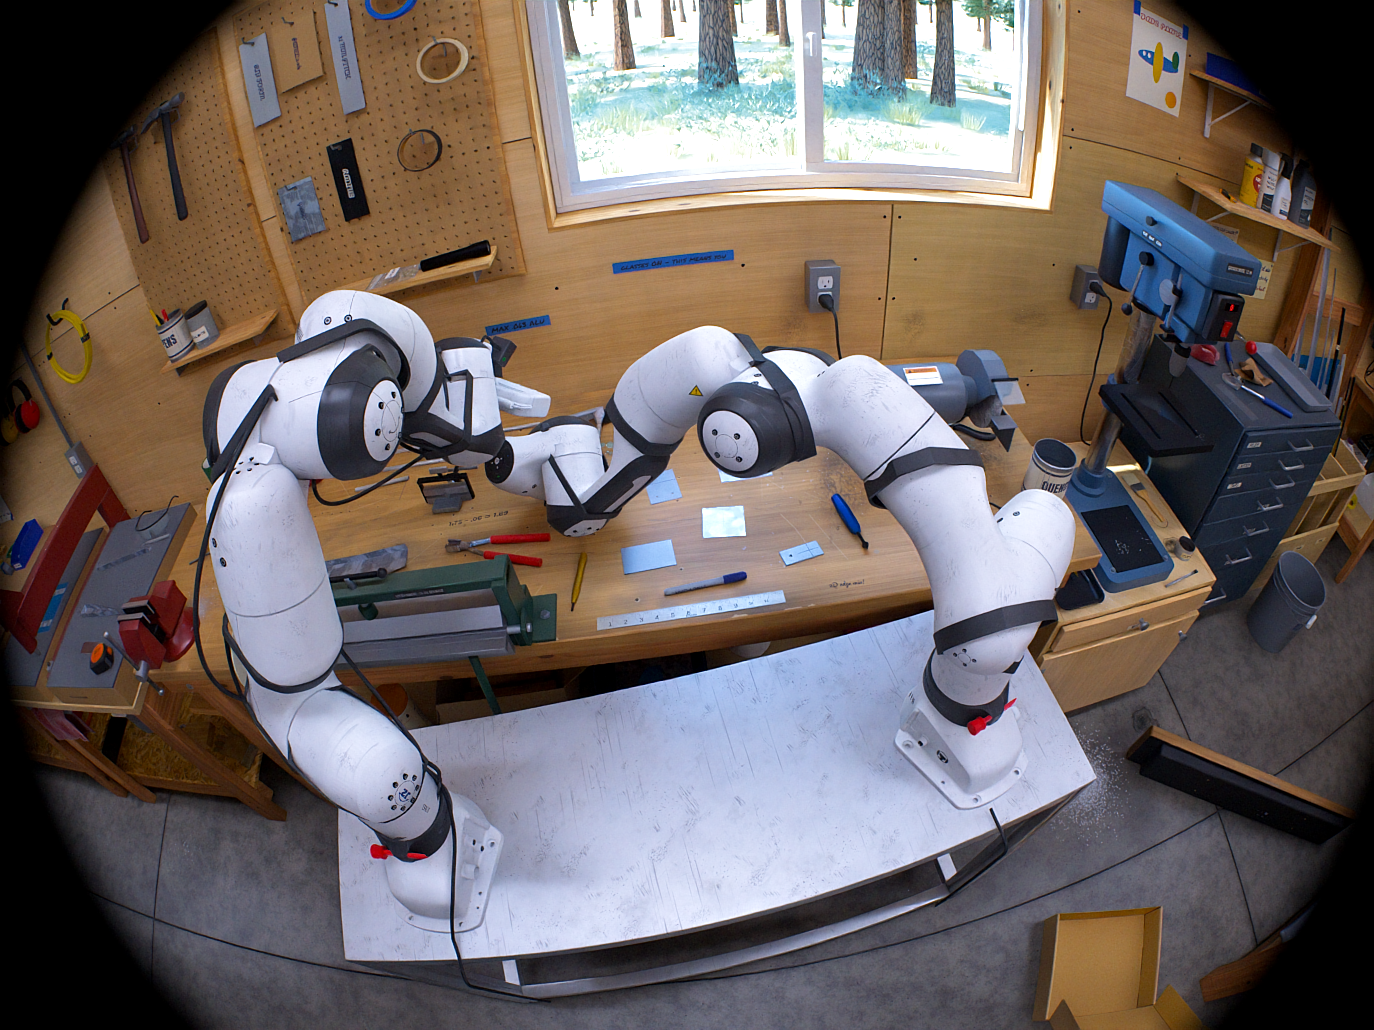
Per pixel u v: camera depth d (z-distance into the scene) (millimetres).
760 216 1254
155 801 1617
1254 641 1818
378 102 909
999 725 788
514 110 1010
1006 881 1444
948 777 831
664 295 1370
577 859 797
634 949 1420
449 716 1503
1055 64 994
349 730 523
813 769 873
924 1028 1190
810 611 1051
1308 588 1672
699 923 728
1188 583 1348
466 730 942
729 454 670
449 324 1336
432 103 942
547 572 1129
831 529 1156
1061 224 1284
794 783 861
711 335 726
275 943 1333
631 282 1336
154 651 929
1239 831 1345
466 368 825
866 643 1012
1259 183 982
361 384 454
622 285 1338
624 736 929
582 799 861
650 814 842
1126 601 1337
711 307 1406
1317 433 1222
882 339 1518
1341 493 1747
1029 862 1469
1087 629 1341
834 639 1022
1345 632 1730
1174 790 1513
